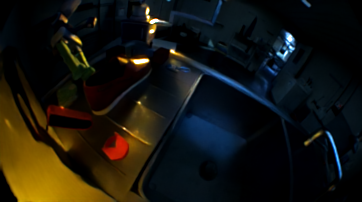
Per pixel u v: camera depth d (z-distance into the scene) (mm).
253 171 449
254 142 594
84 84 180
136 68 310
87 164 152
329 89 897
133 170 184
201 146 588
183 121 676
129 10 1221
